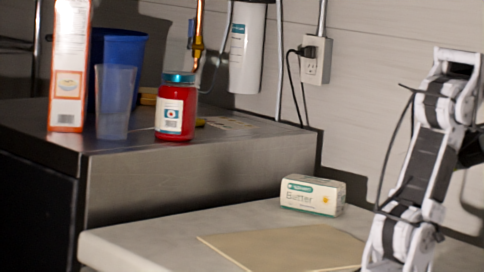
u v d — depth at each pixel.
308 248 1.623
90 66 2.115
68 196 1.733
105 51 2.112
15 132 1.883
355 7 2.130
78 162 1.717
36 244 1.814
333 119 2.181
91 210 1.706
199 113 2.250
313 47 2.161
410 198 1.316
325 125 2.200
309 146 2.108
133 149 1.772
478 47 1.893
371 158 2.098
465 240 1.920
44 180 1.795
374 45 2.090
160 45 2.668
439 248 1.710
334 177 2.180
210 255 1.553
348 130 2.147
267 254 1.570
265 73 2.350
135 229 1.666
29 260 1.833
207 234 1.669
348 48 2.146
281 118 2.308
